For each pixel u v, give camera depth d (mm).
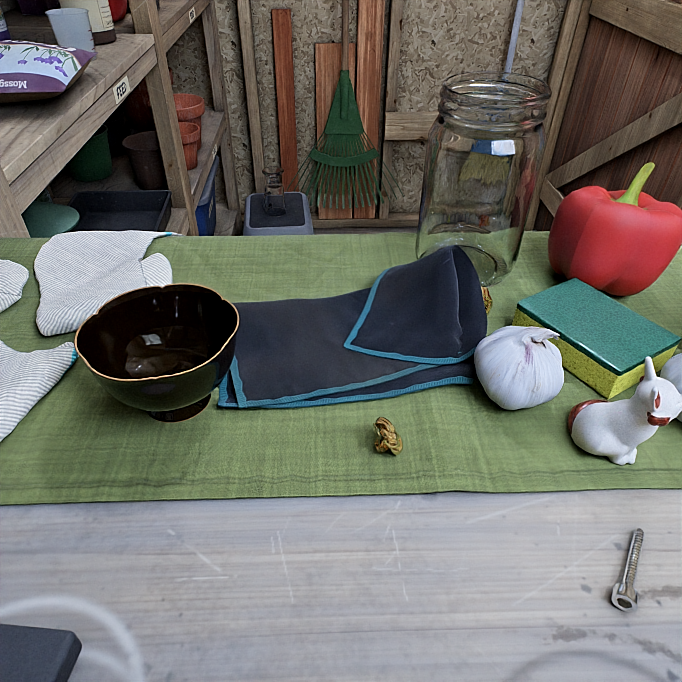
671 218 356
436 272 360
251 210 1909
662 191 1415
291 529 258
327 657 216
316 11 1829
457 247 369
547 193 2068
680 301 399
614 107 1636
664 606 232
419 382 324
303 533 257
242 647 218
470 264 374
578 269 381
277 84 1940
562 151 1980
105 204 1273
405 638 221
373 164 2025
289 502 269
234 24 1846
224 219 2068
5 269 411
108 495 271
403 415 310
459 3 1829
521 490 273
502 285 415
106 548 251
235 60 1915
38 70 683
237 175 2179
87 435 301
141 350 320
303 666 213
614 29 1635
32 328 374
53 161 669
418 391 323
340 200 2203
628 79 1563
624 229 355
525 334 295
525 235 470
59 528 259
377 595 234
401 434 300
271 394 318
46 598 234
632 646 220
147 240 449
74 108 726
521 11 1733
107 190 1393
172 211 1305
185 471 282
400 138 2004
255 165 2090
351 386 326
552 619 227
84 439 298
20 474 281
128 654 217
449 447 290
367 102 1982
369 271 429
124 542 253
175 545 252
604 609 231
